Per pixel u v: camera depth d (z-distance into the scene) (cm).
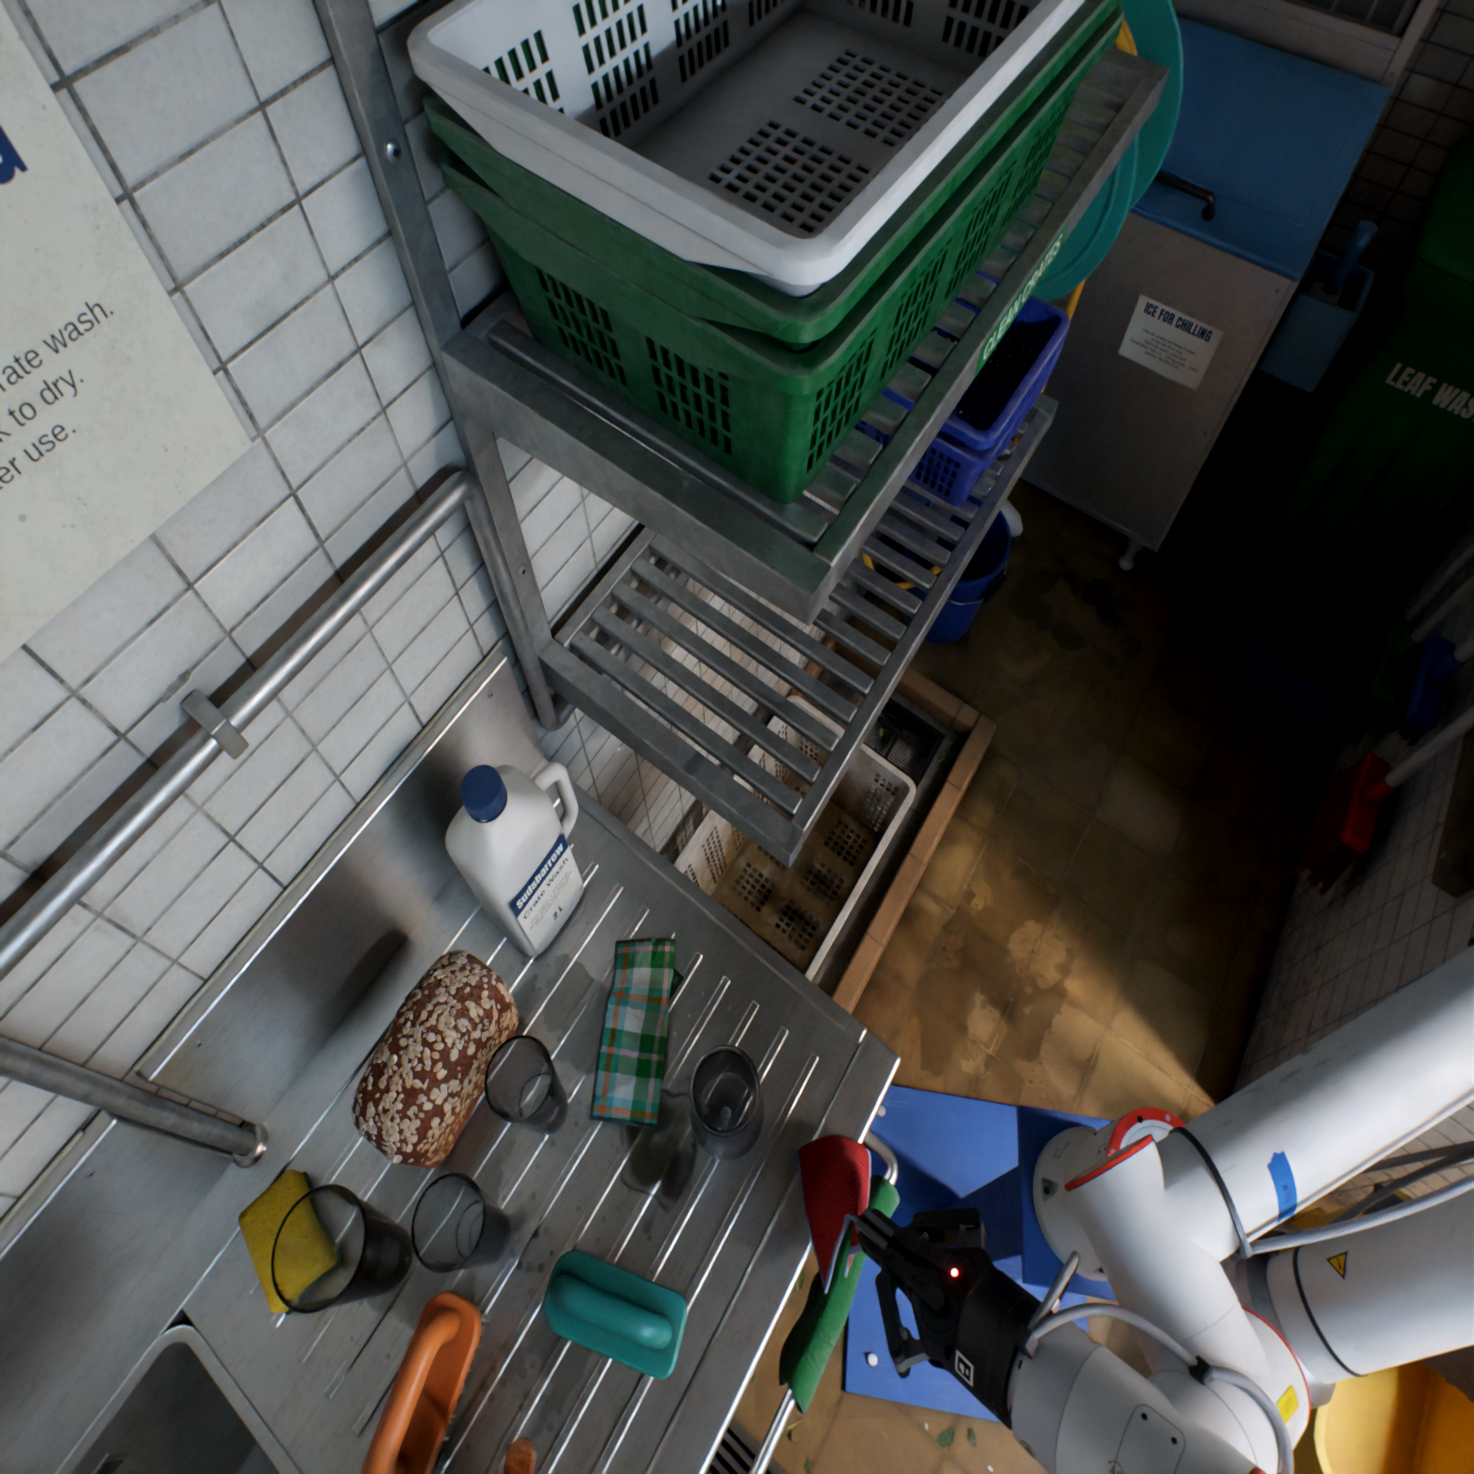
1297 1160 58.9
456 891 104.3
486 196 56.8
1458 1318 65.7
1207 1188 59.0
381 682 82.6
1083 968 186.3
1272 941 188.6
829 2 80.0
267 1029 86.5
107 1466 83.2
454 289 70.4
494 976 90.4
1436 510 191.1
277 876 81.4
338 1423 80.8
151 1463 89.7
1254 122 167.0
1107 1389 52.4
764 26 78.4
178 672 63.3
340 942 90.9
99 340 49.4
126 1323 84.3
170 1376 86.3
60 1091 66.0
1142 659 222.9
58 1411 81.1
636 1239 87.5
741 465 61.2
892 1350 62.0
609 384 66.4
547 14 60.2
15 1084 66.0
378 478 71.8
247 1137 89.6
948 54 75.7
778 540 59.9
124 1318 84.5
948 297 69.4
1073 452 219.2
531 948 98.0
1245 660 222.3
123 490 54.0
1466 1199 66.7
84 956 66.6
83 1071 67.9
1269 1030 171.3
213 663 65.5
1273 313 170.3
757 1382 153.2
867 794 188.1
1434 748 145.5
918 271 53.7
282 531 65.9
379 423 69.5
